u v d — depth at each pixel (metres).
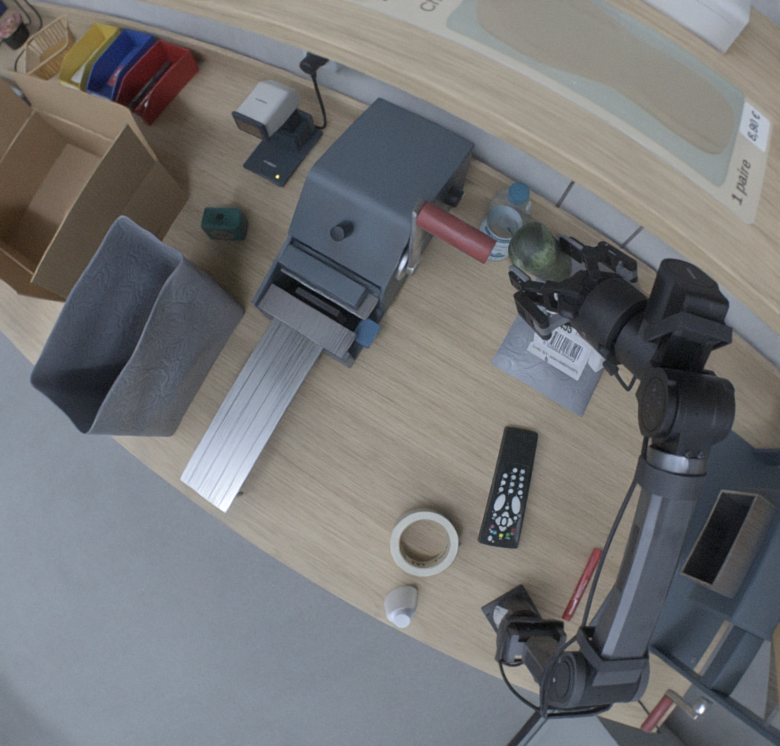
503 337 0.873
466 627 0.803
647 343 0.433
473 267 0.890
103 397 0.779
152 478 1.714
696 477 0.358
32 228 0.903
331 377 0.863
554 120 0.260
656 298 0.411
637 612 0.378
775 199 0.256
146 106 0.886
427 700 1.601
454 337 0.872
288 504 0.833
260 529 0.827
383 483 0.839
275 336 0.790
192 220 0.903
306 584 1.667
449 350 0.869
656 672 0.781
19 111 0.739
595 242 0.848
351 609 1.655
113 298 0.689
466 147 0.745
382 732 1.578
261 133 0.764
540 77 0.263
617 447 0.846
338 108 0.907
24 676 1.562
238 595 1.658
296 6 0.273
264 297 0.796
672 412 0.358
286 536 0.826
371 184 0.702
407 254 0.732
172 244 0.897
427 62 0.265
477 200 0.908
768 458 0.796
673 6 0.263
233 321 0.844
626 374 0.864
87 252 0.693
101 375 0.745
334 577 0.816
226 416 0.773
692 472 0.359
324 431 0.851
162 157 0.924
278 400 0.777
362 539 0.826
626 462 0.842
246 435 0.769
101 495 1.702
